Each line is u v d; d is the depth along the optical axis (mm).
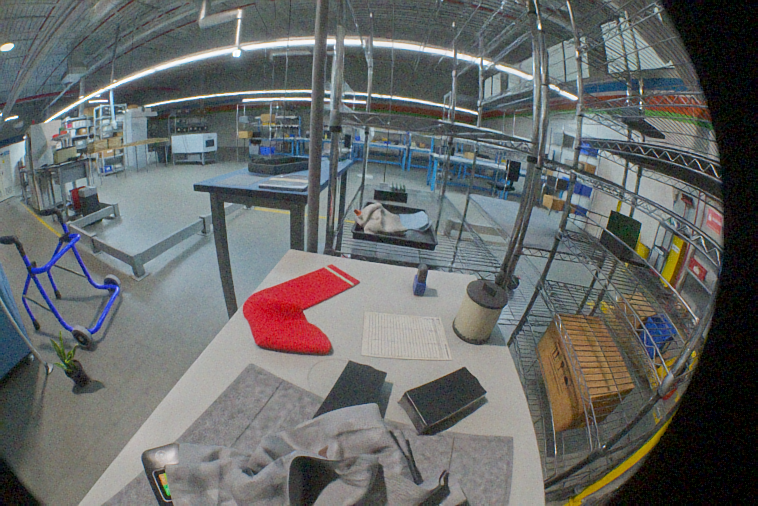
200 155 7072
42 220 2292
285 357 323
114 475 86
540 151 635
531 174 516
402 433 190
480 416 208
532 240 807
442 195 1566
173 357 985
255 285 1679
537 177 665
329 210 705
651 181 1233
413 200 1358
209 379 266
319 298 456
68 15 951
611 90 1869
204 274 1738
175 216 2852
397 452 144
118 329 1041
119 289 1331
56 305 991
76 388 567
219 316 1339
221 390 254
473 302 332
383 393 267
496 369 276
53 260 768
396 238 773
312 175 603
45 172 2045
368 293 483
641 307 633
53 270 1324
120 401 640
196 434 182
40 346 631
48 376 510
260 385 268
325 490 102
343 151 4360
